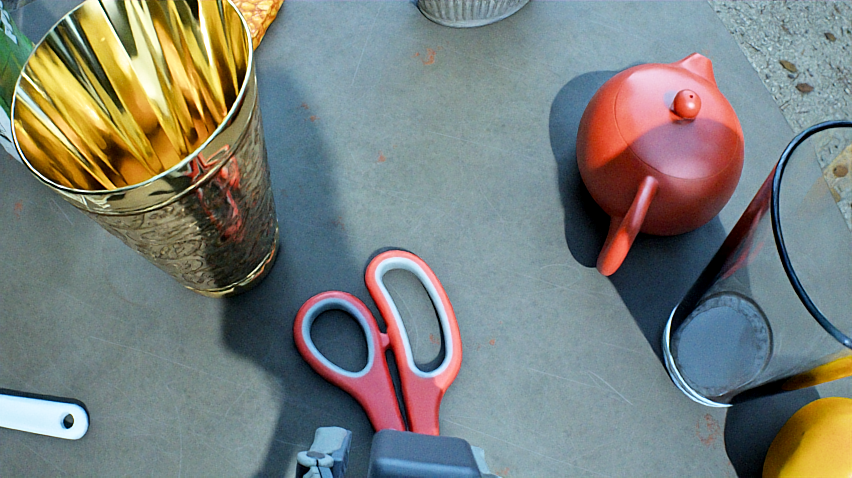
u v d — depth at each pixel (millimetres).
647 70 329
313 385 324
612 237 339
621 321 337
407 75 398
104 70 260
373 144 378
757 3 1676
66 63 241
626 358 329
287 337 334
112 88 269
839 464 245
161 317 337
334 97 391
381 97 391
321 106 389
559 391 323
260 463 308
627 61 404
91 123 267
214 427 315
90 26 241
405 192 367
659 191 309
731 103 393
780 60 1588
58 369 324
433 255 352
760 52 1602
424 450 143
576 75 399
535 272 348
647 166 308
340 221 360
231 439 313
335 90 393
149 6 246
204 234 254
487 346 333
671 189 307
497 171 372
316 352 320
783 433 279
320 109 388
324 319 338
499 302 342
